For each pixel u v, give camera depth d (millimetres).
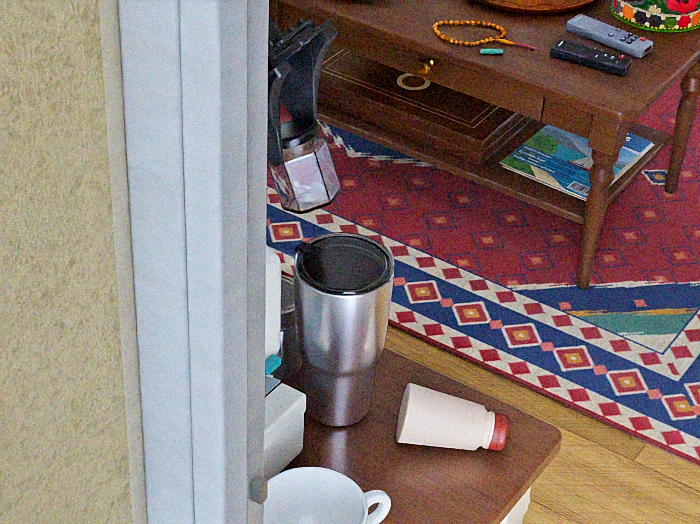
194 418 784
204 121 666
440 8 2971
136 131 696
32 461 742
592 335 2876
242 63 661
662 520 2504
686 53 2865
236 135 679
